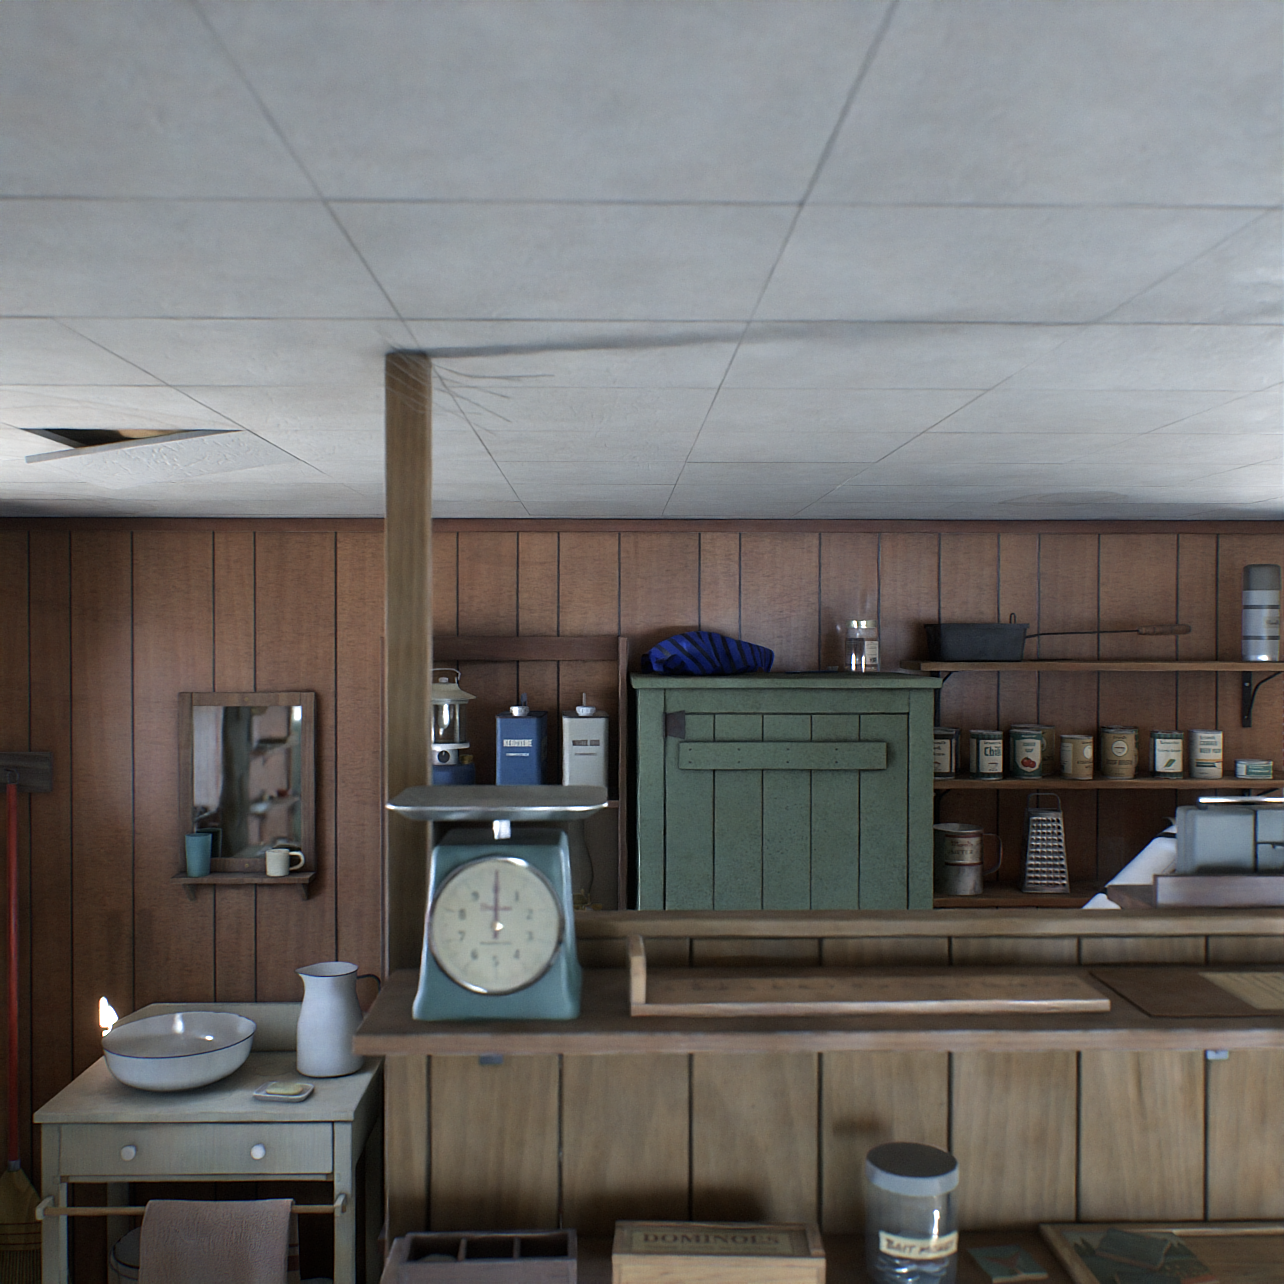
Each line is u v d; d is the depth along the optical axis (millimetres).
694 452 2043
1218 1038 1116
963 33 618
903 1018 1147
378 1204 3171
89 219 897
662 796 2797
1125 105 702
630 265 1008
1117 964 1336
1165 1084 1339
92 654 3192
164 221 902
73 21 608
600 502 2820
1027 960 1334
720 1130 1330
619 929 1320
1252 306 1132
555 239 942
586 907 3212
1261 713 3257
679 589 3221
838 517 3173
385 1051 1100
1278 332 1229
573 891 3210
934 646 3114
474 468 2244
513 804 1239
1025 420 1737
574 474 2329
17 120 725
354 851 3212
